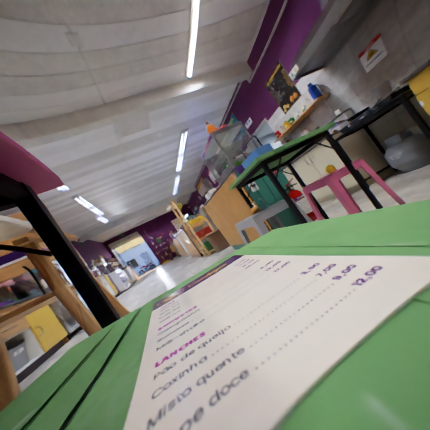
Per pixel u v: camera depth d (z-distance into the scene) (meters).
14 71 2.588
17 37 2.410
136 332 0.171
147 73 3.242
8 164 0.323
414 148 2.400
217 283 0.181
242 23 3.378
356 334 0.058
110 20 2.535
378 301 0.065
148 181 7.349
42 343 2.954
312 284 0.095
